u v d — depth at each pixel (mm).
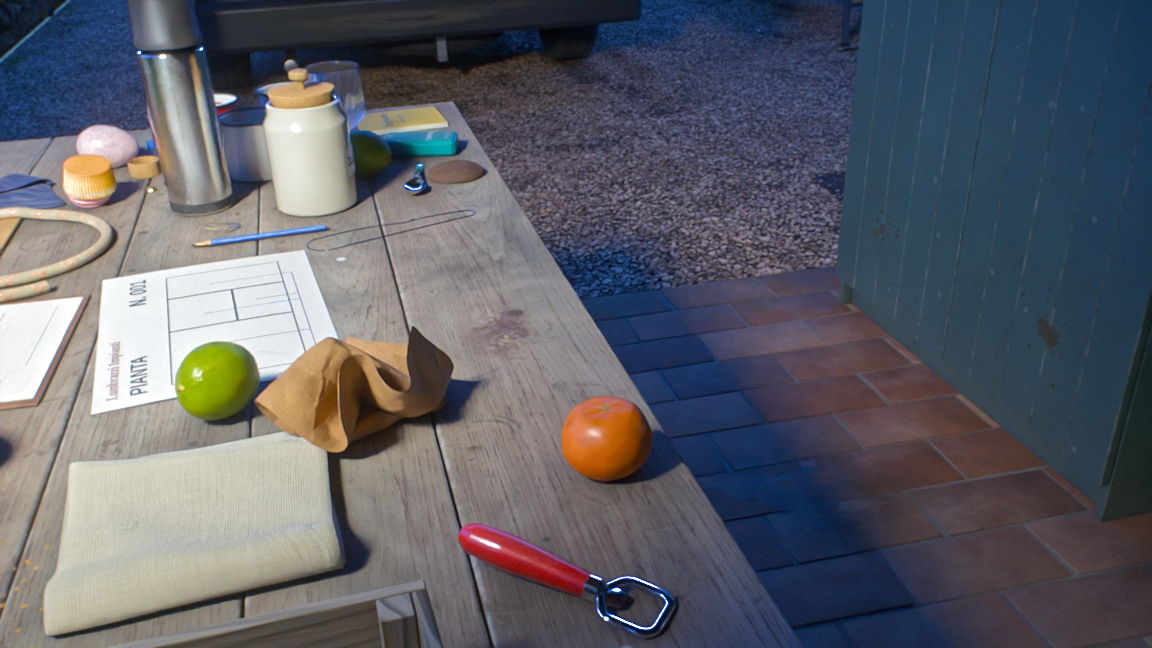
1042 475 2000
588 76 5155
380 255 1131
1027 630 1634
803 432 2167
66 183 1281
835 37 5713
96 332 988
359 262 1115
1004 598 1706
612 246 3141
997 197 1989
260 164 1365
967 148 2060
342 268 1102
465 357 910
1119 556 1783
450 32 4359
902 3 2212
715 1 6910
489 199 1281
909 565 1782
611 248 3136
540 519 697
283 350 932
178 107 1201
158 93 1195
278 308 1014
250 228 1221
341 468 762
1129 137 1650
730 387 2346
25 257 1165
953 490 1968
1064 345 1863
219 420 830
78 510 711
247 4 4152
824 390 2316
